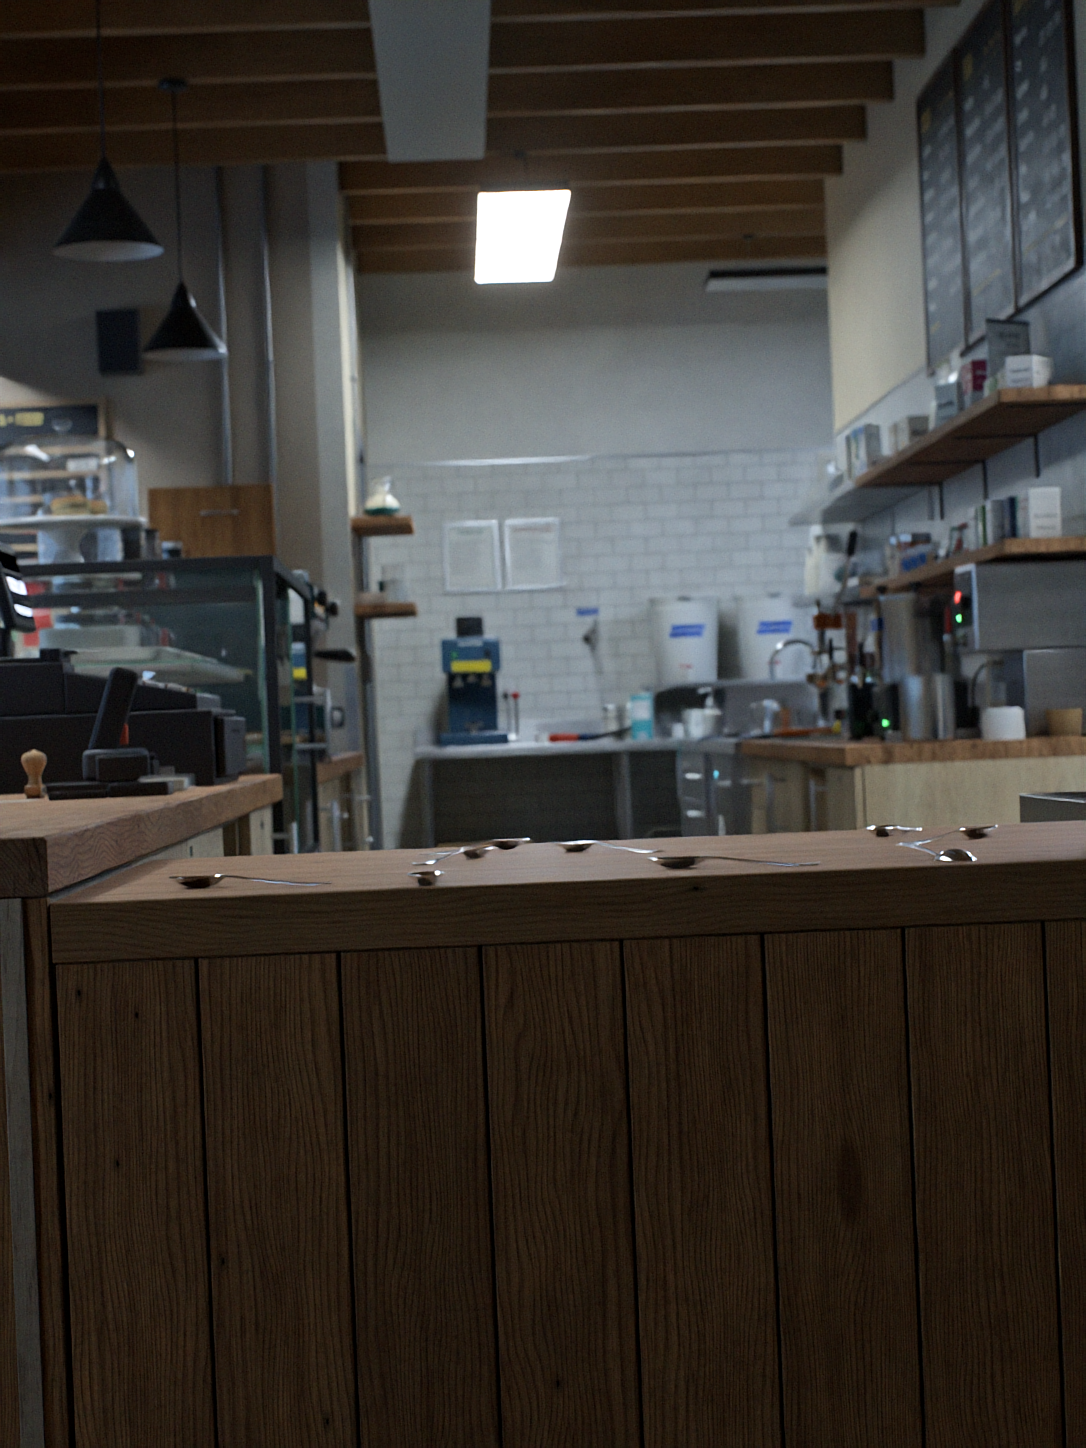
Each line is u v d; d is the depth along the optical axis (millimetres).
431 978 2090
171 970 2084
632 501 12455
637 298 12456
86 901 2085
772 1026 2097
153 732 3899
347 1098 2089
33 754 3528
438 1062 2090
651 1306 2095
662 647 12135
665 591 12459
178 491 9785
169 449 9904
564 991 2093
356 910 2084
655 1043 2095
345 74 8393
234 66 8375
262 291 9914
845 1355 2099
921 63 8523
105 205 6504
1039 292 6863
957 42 7798
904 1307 2100
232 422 9911
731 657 12467
